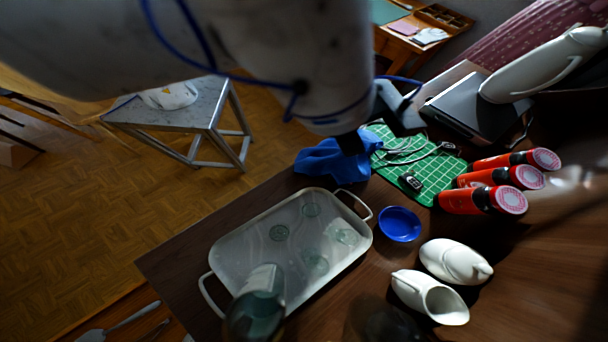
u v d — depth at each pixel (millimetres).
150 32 144
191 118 681
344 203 421
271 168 1349
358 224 401
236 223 383
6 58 123
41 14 119
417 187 438
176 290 327
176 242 359
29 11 117
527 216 394
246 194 411
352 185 404
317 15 92
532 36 651
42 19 120
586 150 461
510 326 250
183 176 1269
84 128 1363
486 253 377
